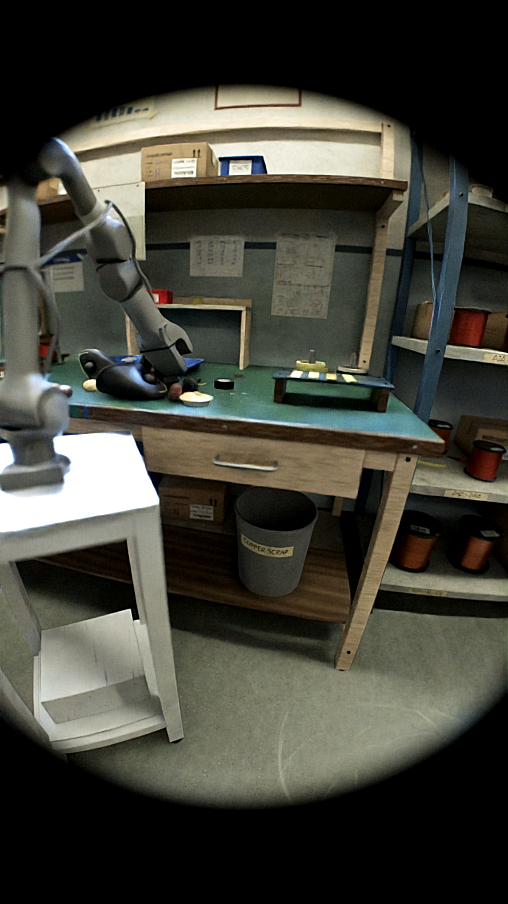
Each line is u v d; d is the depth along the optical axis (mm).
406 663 884
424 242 1005
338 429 563
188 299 1204
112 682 588
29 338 399
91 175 1110
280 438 586
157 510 417
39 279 376
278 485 648
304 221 1057
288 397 775
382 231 973
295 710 764
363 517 1373
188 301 1206
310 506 1005
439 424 1079
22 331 390
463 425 1132
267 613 1060
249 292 1184
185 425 613
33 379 409
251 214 1079
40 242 1248
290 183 809
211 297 1217
